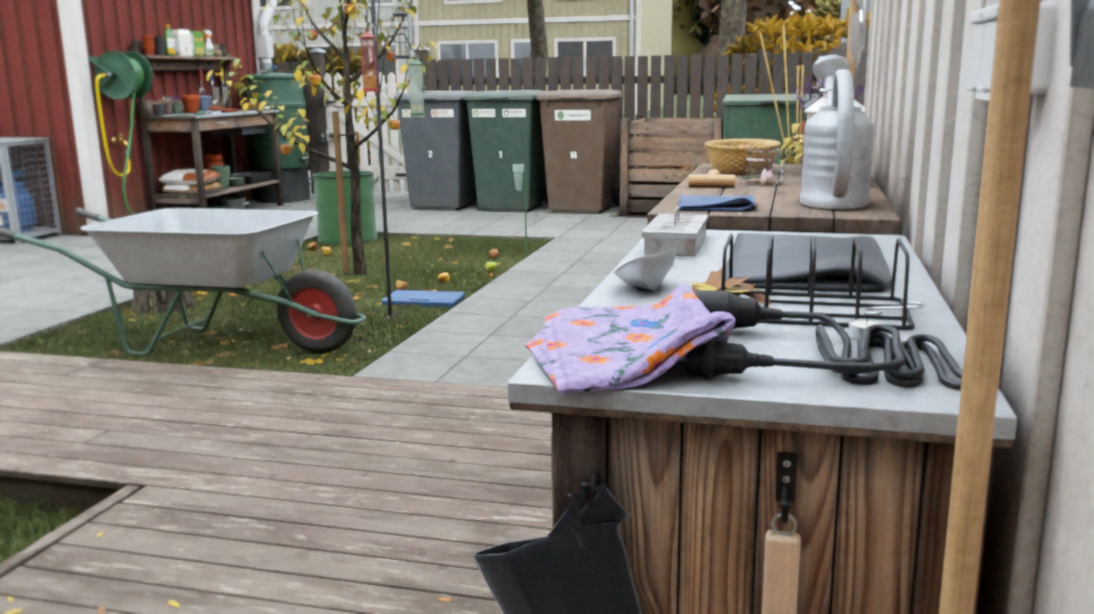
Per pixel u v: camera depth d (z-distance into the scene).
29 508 2.955
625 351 0.979
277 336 4.520
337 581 2.278
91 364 4.036
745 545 0.936
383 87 9.199
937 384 0.910
